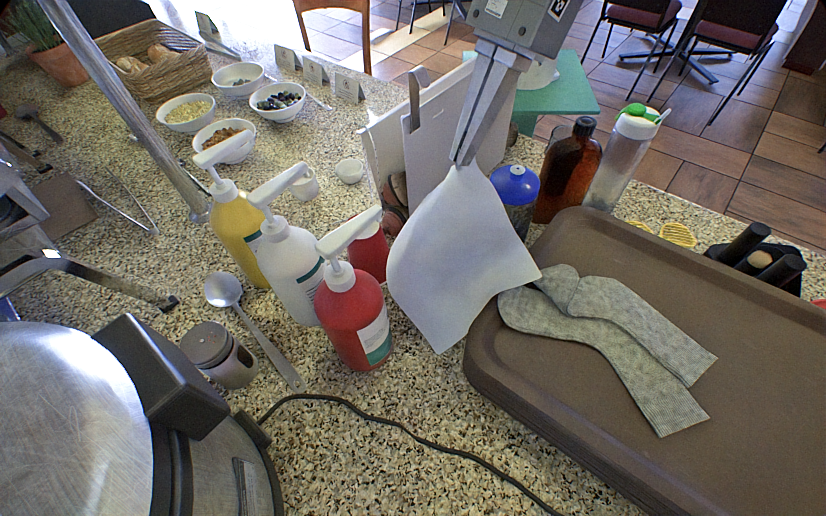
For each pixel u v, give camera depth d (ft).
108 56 3.777
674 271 1.791
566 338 1.590
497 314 1.650
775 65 9.068
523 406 1.480
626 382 1.467
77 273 1.628
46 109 3.523
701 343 1.569
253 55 3.986
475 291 1.839
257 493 1.270
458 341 1.906
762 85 8.545
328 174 2.738
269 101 3.130
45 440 0.750
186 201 2.403
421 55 10.164
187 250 2.361
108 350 0.960
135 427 0.826
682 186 6.682
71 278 2.269
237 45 4.162
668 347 1.529
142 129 1.966
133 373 0.919
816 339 1.555
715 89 8.522
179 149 3.021
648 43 10.006
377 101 3.309
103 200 2.689
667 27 7.624
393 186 2.081
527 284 1.772
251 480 1.242
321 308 1.436
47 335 0.948
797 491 1.239
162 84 3.454
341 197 2.584
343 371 1.839
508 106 2.346
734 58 9.336
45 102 3.607
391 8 12.284
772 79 8.686
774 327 1.596
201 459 1.010
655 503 1.285
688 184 6.706
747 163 6.981
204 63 3.543
